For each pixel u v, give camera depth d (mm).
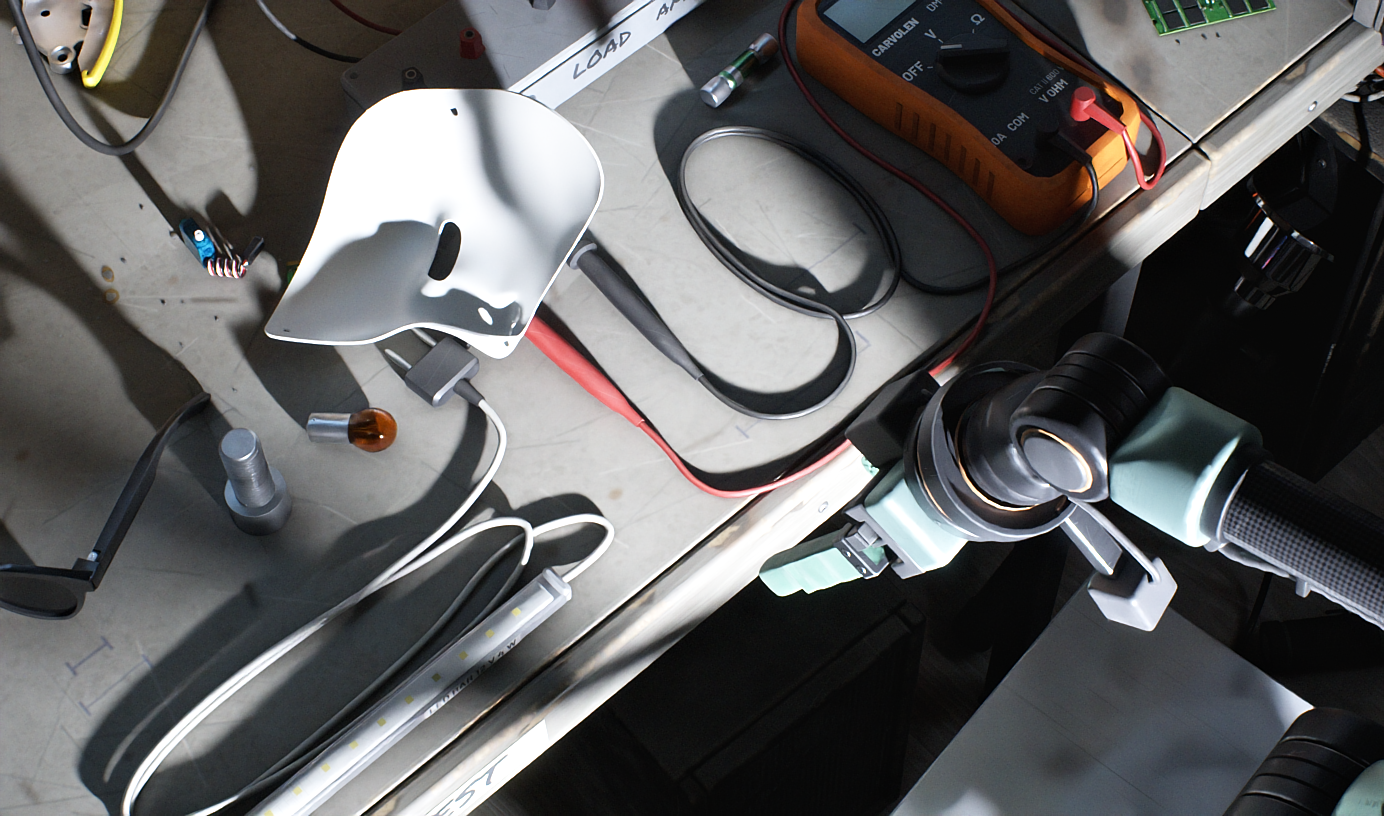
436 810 1112
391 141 1238
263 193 1279
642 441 1193
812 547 1005
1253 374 1826
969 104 1247
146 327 1236
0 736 1119
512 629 1130
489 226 1233
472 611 1147
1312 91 1313
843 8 1282
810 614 1647
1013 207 1236
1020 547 1732
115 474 1191
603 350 1222
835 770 1849
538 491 1180
